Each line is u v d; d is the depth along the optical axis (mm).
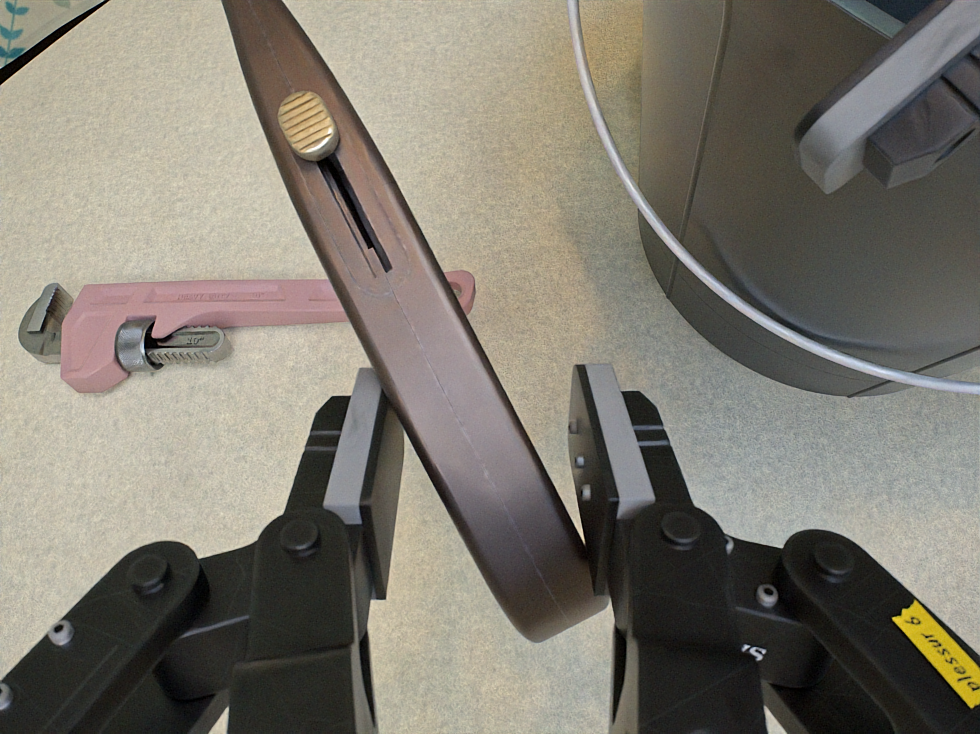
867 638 67
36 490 329
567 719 281
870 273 211
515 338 359
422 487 326
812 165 82
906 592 72
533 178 404
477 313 366
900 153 74
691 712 57
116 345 332
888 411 336
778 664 80
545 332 360
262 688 59
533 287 372
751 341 315
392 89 439
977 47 69
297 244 388
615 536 91
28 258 391
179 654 76
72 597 306
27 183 417
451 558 312
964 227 168
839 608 71
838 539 80
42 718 59
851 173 89
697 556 78
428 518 320
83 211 405
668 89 241
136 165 419
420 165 411
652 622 70
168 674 77
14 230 401
